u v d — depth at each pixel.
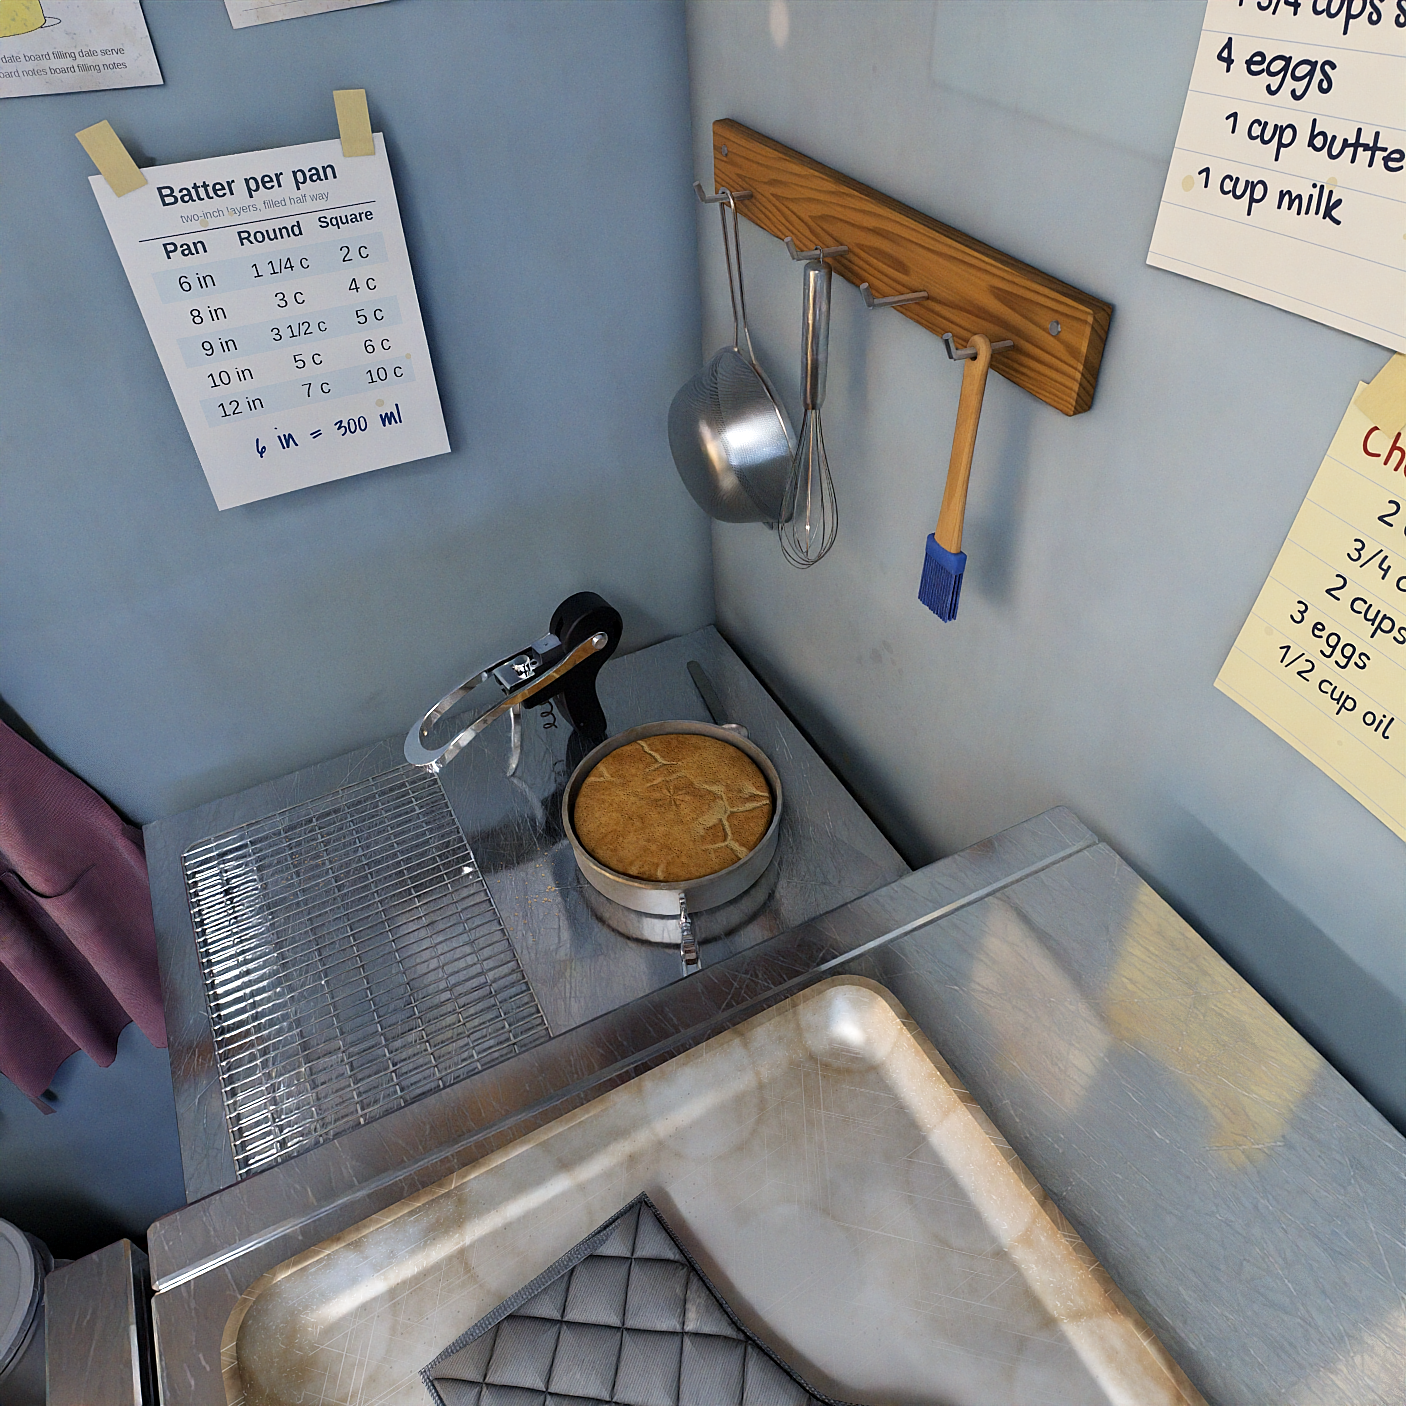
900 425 0.818
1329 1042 0.623
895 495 0.859
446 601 1.164
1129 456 0.610
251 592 1.053
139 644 1.034
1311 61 0.439
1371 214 0.436
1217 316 0.524
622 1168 0.488
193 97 0.788
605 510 1.185
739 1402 0.395
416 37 0.828
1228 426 0.540
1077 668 0.720
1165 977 0.547
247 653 1.093
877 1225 0.464
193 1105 0.857
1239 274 0.499
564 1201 0.478
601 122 0.929
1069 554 0.687
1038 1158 0.483
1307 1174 0.471
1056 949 0.563
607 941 0.951
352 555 1.078
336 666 1.152
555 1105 0.514
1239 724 0.603
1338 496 0.495
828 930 0.579
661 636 1.343
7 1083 1.310
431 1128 0.508
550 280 0.995
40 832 1.061
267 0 0.771
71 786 1.076
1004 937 0.570
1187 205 0.512
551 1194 0.480
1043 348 0.618
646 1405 0.396
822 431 0.935
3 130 0.750
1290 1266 0.444
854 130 0.743
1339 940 0.589
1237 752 0.611
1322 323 0.475
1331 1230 0.454
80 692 1.037
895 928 0.578
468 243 0.941
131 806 1.144
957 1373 0.421
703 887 0.942
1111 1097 0.502
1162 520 0.603
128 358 0.875
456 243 0.936
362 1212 0.481
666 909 0.958
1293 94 0.450
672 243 1.027
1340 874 0.573
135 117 0.779
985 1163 0.468
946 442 0.770
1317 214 0.457
